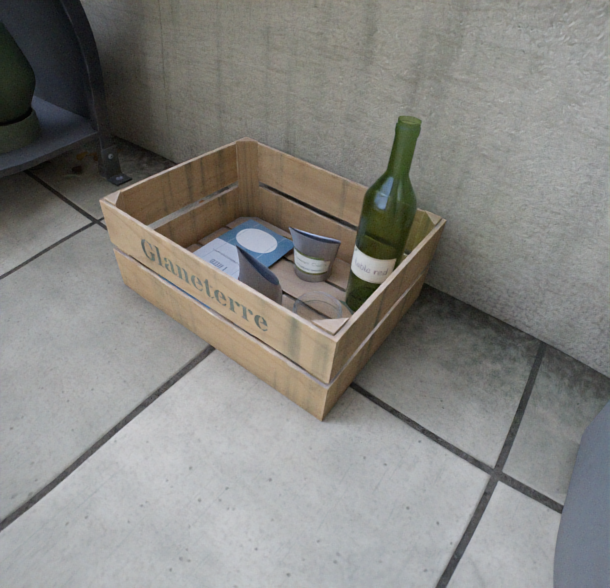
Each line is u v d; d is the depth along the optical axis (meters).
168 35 0.740
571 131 0.451
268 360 0.495
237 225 0.784
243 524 0.405
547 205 0.523
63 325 0.568
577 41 0.398
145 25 0.759
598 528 0.342
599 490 0.368
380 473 0.462
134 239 0.531
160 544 0.376
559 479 0.467
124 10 0.770
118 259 0.603
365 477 0.457
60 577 0.349
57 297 0.607
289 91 0.663
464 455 0.489
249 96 0.717
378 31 0.523
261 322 0.454
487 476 0.469
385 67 0.549
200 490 0.426
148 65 0.823
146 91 0.875
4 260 0.656
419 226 0.608
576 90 0.421
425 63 0.514
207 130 0.830
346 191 0.652
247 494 0.429
